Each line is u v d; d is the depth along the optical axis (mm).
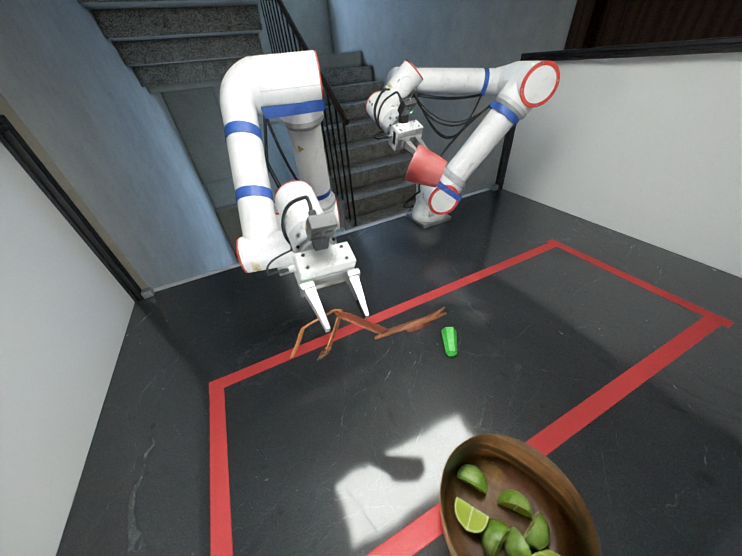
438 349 717
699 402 566
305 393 651
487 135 922
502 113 884
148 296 985
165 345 805
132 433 610
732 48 699
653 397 580
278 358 735
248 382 686
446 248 1082
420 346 729
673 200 906
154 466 554
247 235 582
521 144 1312
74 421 581
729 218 813
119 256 1285
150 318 902
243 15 2495
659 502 451
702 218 861
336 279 474
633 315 752
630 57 888
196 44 2656
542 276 907
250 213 582
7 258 565
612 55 902
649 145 915
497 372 653
